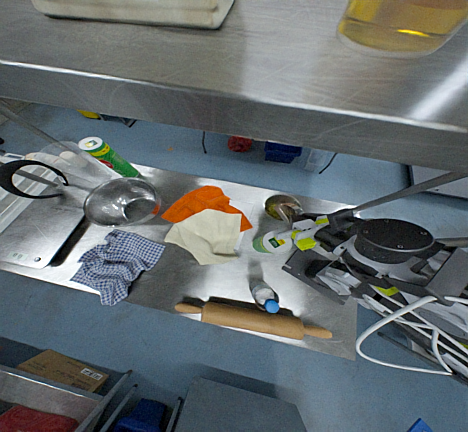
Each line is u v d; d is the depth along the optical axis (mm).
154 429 803
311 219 351
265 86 80
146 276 454
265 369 1038
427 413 965
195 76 83
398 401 985
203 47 96
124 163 519
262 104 79
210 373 1026
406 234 164
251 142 1704
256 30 106
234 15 116
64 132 1887
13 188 433
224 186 581
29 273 453
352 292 295
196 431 655
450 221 1486
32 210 507
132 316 1147
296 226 312
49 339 1086
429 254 148
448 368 228
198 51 94
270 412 807
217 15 98
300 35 104
